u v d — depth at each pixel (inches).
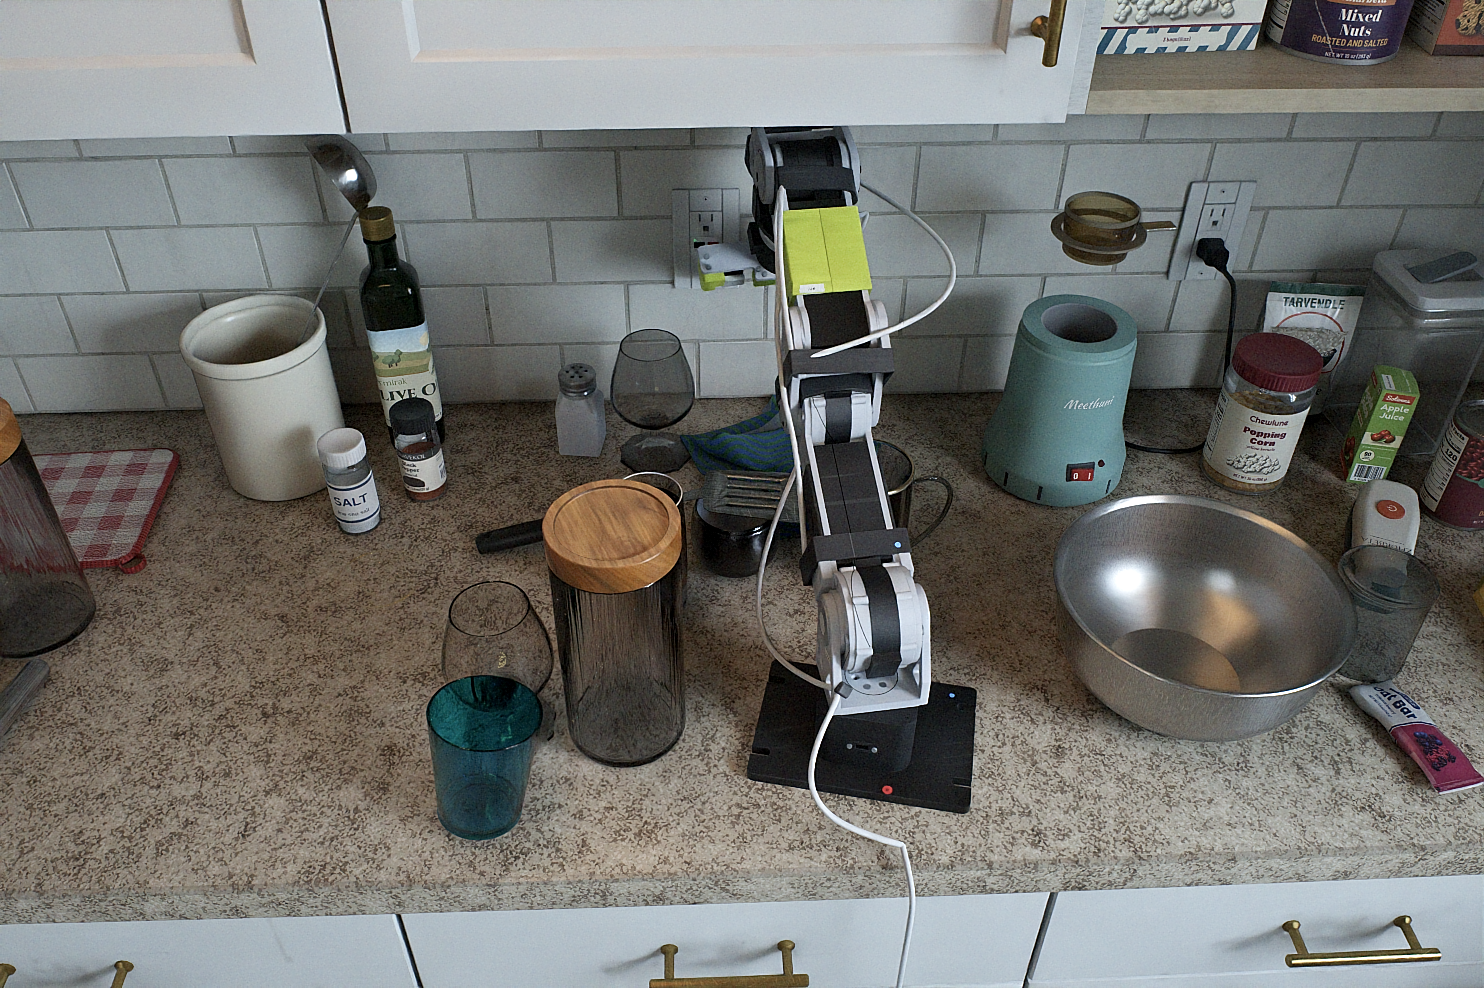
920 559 47.06
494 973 39.72
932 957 40.12
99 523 48.20
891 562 37.35
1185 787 38.63
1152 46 37.31
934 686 41.49
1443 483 47.95
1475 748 39.81
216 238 49.54
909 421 54.18
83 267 50.12
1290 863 36.95
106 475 50.60
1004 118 34.57
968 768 38.78
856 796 38.32
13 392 53.81
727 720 40.80
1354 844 36.95
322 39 32.44
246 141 47.03
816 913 38.19
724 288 51.93
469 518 48.97
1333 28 36.24
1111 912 38.84
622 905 36.94
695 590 45.71
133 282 50.64
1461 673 42.40
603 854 36.72
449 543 47.78
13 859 36.50
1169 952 40.54
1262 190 49.97
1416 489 50.43
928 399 55.53
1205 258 50.46
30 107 33.26
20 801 38.16
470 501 49.81
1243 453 48.96
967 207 49.98
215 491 50.31
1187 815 37.80
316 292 51.29
